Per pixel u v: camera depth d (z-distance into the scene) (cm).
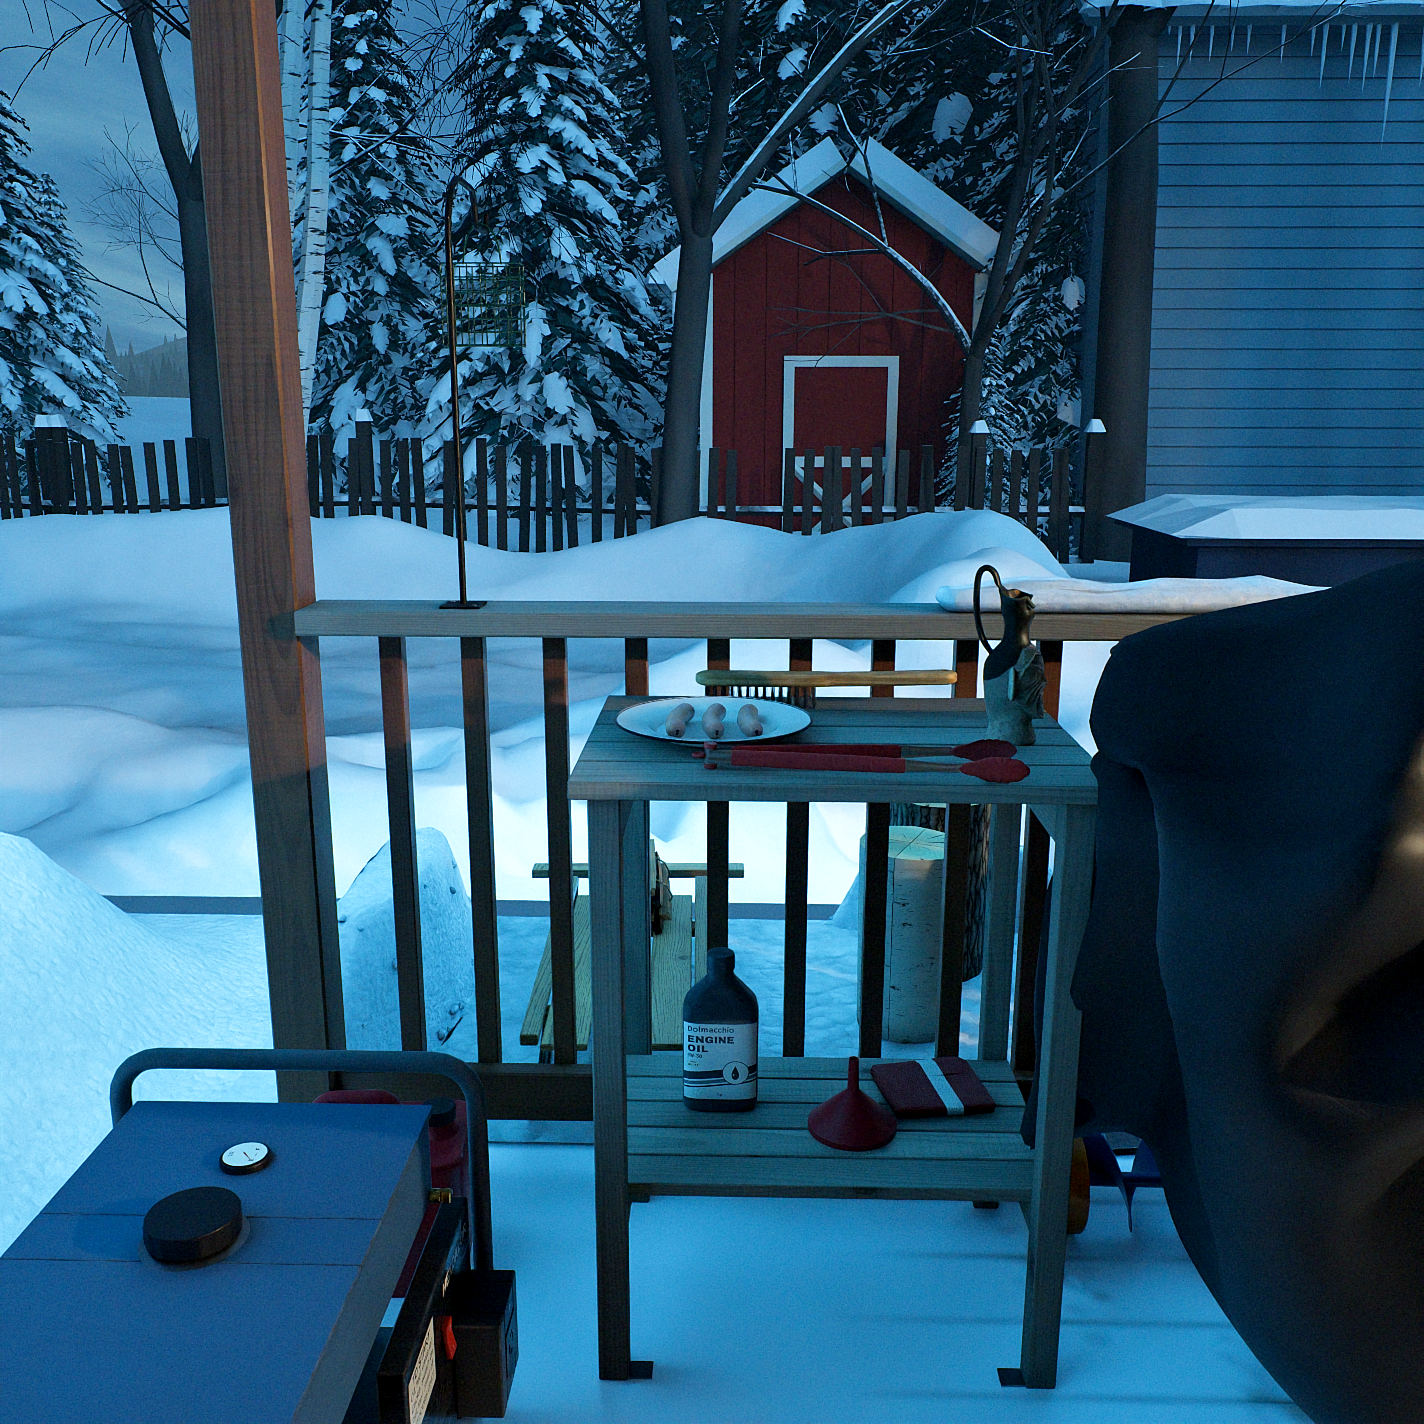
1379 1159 108.5
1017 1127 176.7
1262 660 130.9
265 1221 126.2
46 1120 211.6
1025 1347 165.0
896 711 180.7
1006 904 190.2
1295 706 124.8
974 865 276.5
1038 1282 161.0
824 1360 169.6
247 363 182.3
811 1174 165.8
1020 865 308.0
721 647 196.4
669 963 253.1
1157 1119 159.6
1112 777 142.6
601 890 150.6
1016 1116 179.5
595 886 150.5
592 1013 154.3
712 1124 177.3
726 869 204.5
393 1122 143.8
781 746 152.0
